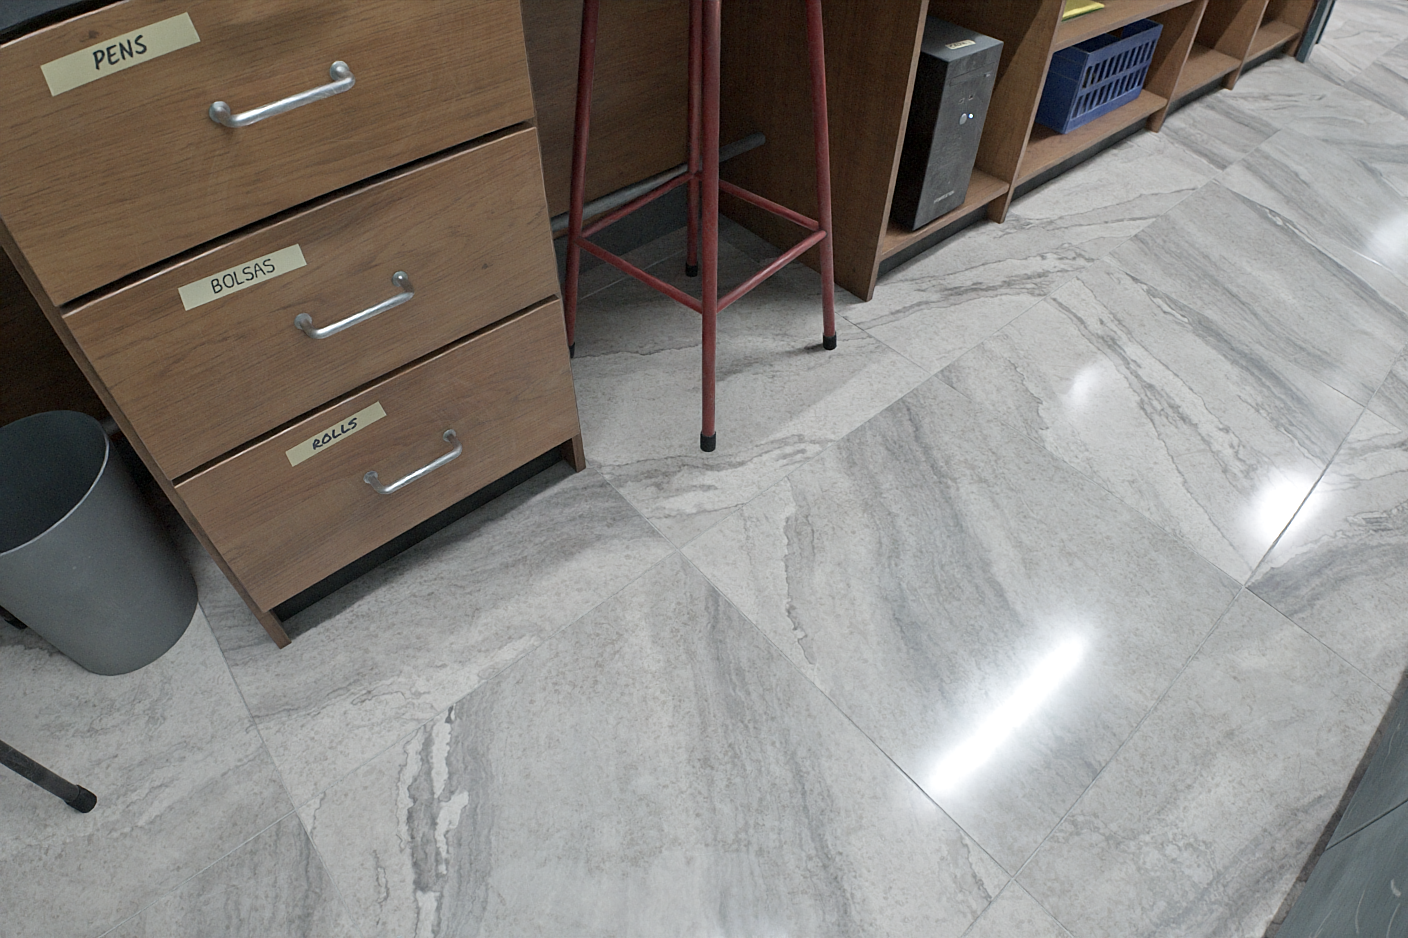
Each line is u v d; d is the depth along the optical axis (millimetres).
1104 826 897
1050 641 1065
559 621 1094
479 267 900
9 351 1012
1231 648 1049
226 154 653
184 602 1072
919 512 1217
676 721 996
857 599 1114
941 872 870
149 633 1015
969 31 1406
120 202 616
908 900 851
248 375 787
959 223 1724
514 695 1021
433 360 933
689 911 848
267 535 917
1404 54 2782
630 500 1238
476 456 1074
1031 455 1295
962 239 1725
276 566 953
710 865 881
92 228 612
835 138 1428
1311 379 1422
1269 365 1448
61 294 623
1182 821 895
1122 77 1899
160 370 721
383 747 974
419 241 830
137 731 979
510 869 878
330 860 880
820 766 956
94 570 898
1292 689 1003
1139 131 2111
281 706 1009
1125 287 1610
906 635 1075
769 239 1711
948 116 1398
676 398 1392
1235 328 1523
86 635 947
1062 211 1810
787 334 1508
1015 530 1192
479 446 1066
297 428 863
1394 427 1336
